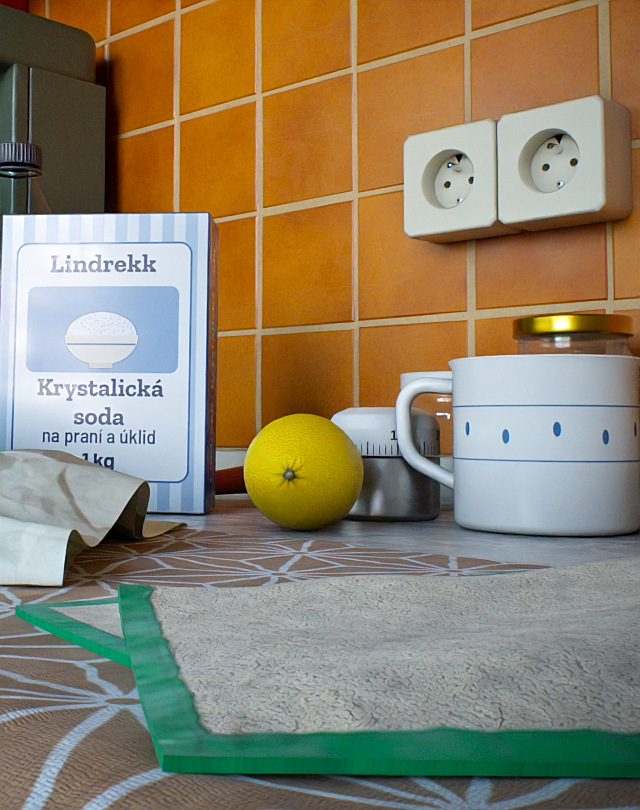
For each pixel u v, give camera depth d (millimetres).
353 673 180
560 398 519
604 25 716
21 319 653
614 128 683
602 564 285
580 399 519
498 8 772
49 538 338
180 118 1005
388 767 152
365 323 843
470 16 790
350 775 156
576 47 729
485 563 408
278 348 904
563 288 727
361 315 844
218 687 181
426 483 601
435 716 164
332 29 880
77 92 1015
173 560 404
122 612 250
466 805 144
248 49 946
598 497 517
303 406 882
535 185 720
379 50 845
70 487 420
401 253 821
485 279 769
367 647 206
